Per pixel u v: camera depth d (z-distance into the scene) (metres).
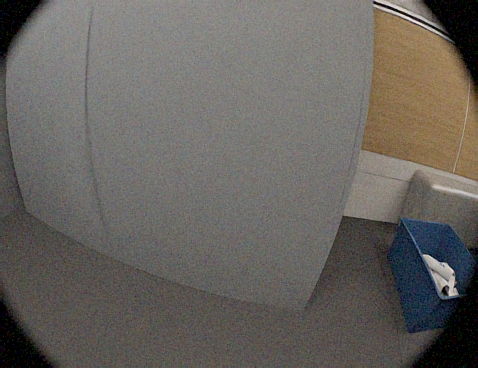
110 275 0.596
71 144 0.527
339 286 0.618
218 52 0.359
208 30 0.346
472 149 0.665
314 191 0.413
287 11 0.302
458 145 0.696
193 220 0.507
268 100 0.373
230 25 0.335
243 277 0.539
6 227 0.648
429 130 0.734
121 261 0.653
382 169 0.877
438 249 0.651
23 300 0.396
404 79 0.693
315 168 0.396
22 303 0.385
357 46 0.295
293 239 0.462
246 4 0.312
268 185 0.431
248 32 0.334
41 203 0.700
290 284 0.513
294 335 0.470
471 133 0.641
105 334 0.411
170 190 0.492
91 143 0.505
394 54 0.665
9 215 0.725
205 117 0.411
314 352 0.417
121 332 0.430
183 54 0.374
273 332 0.482
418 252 0.499
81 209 0.615
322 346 0.430
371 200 0.943
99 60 0.414
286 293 0.529
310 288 0.505
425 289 0.408
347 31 0.289
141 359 0.375
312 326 0.492
